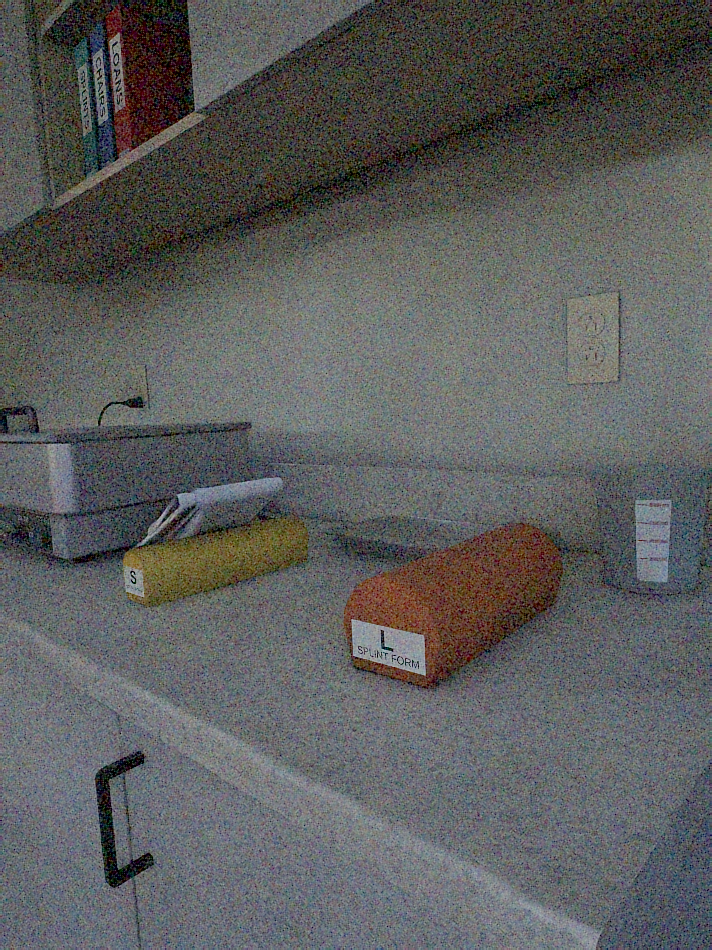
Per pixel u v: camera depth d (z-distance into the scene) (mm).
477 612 493
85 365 1861
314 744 392
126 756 571
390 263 1055
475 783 344
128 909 609
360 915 375
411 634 460
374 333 1097
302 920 416
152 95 1082
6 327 2245
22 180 1230
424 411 1044
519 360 917
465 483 954
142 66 1067
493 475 920
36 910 809
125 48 1044
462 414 994
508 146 890
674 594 647
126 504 933
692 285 754
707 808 358
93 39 1101
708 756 359
